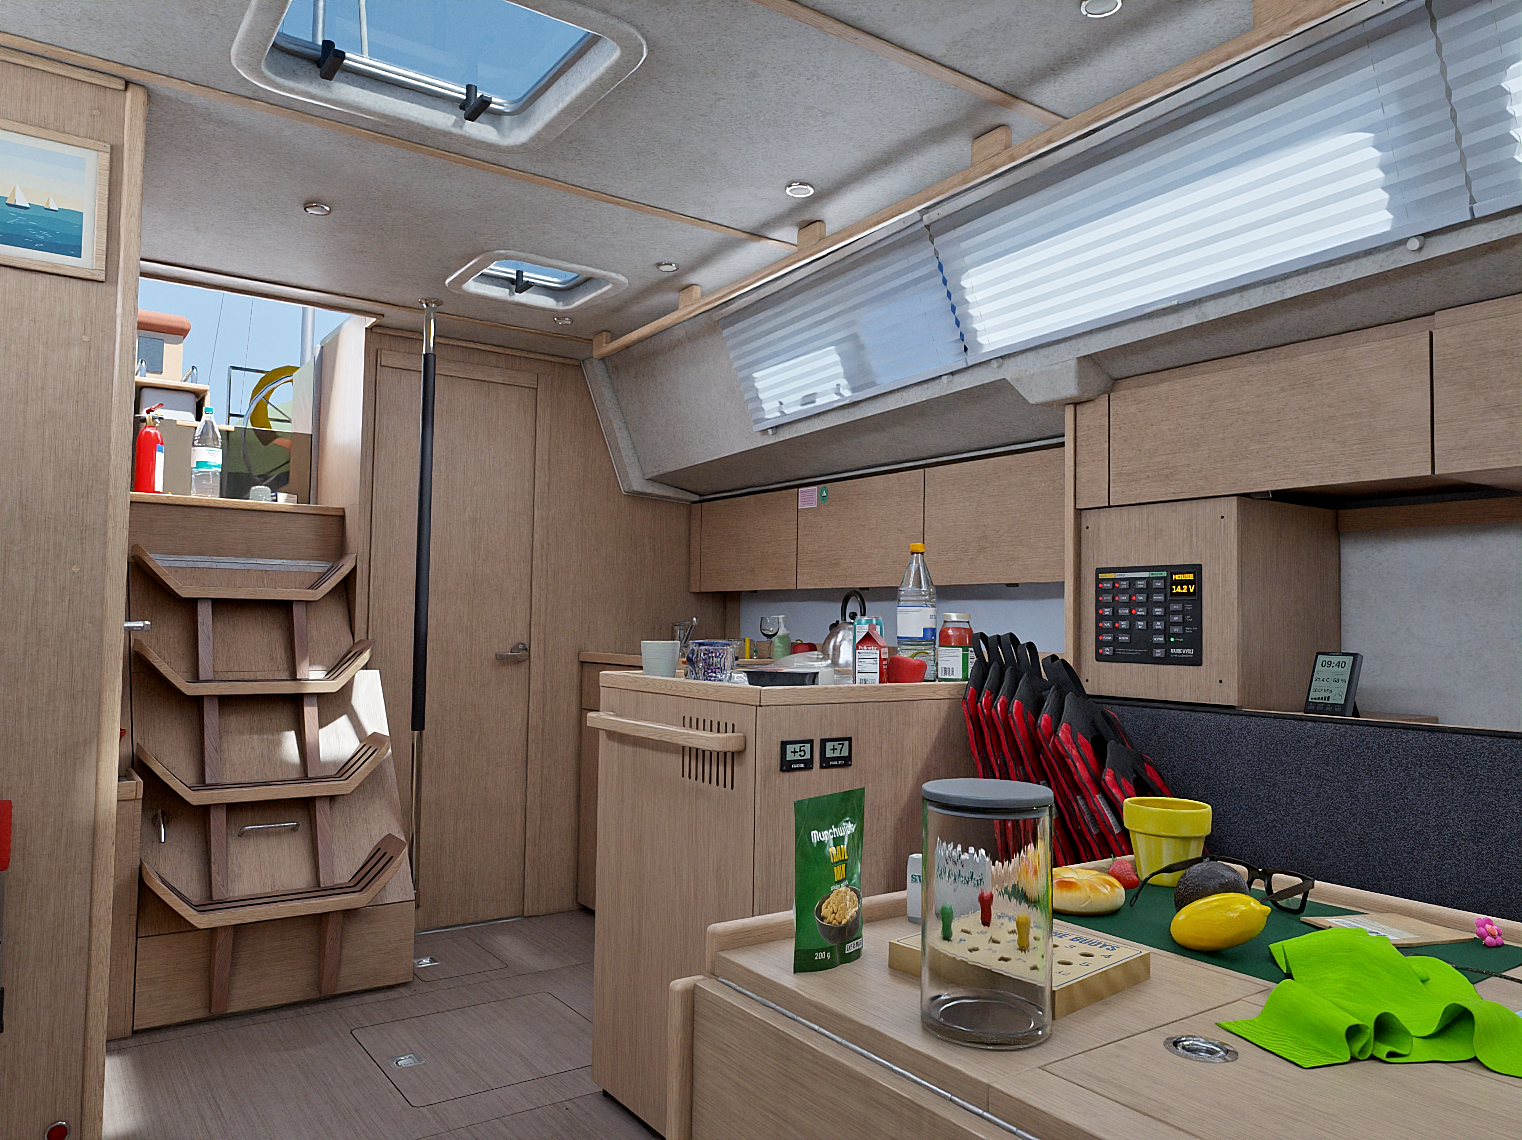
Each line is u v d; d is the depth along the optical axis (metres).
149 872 2.579
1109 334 2.183
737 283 2.802
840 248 2.710
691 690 2.079
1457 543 2.140
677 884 2.098
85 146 1.866
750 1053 0.936
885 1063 0.827
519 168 2.259
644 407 3.781
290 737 3.142
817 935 0.980
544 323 3.439
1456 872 1.688
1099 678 2.345
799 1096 0.878
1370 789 1.806
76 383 1.857
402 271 2.944
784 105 1.966
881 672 2.142
